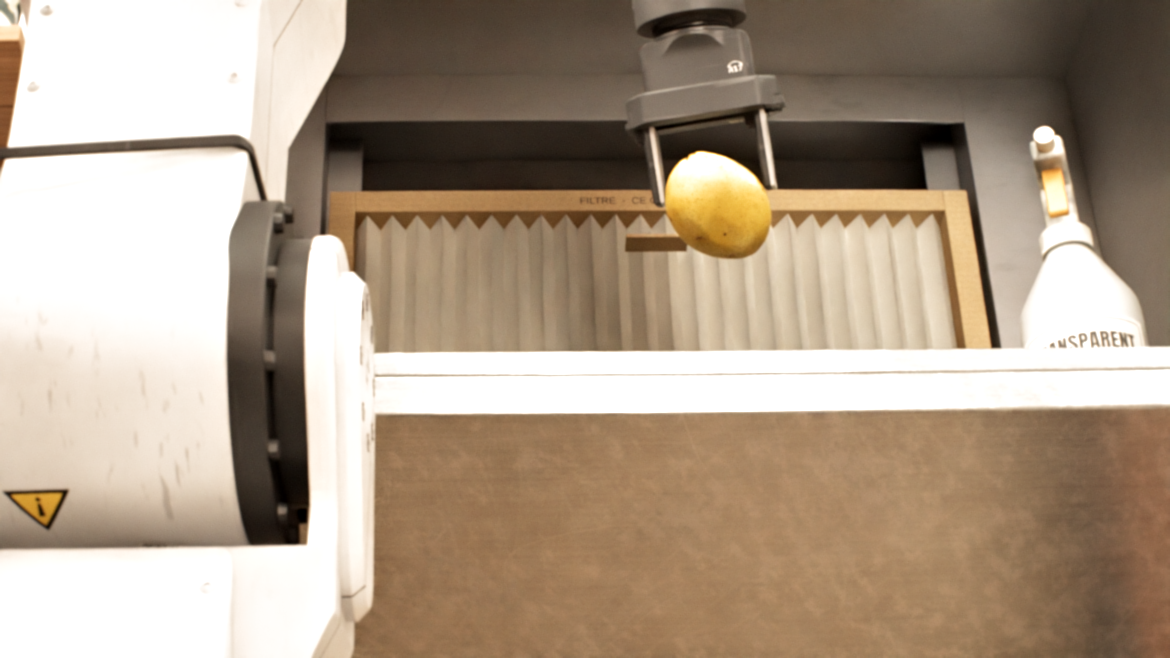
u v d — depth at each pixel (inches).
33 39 35.27
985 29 83.58
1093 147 82.48
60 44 35.19
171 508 31.88
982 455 56.78
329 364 31.85
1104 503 59.49
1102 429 55.81
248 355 31.17
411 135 88.36
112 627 30.06
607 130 88.52
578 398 54.39
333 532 31.65
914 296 81.25
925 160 86.32
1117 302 61.63
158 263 31.69
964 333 79.78
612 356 55.11
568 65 84.83
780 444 55.86
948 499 58.88
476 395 54.33
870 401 54.67
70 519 32.00
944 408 54.66
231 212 32.60
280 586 31.10
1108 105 80.31
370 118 83.72
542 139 88.90
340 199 82.02
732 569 62.15
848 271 82.35
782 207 82.60
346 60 84.08
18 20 90.13
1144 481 58.45
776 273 82.35
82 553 31.18
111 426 31.15
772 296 80.81
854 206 82.77
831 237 82.77
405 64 84.43
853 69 85.55
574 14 82.20
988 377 55.19
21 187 33.12
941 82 85.85
